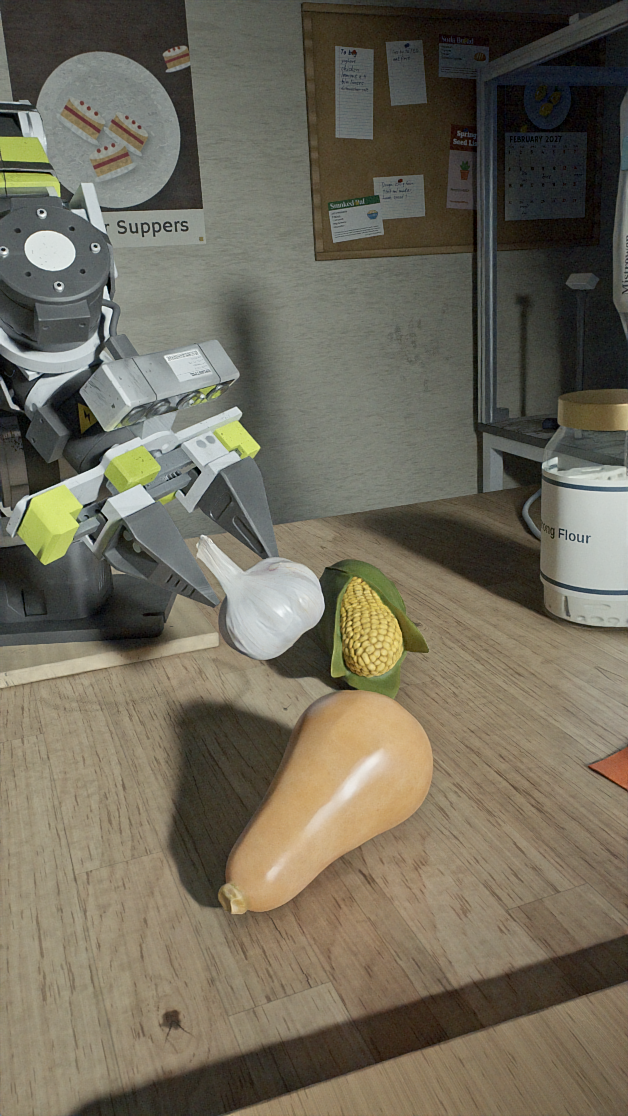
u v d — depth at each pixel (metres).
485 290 2.511
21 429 0.627
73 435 0.489
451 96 2.422
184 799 0.466
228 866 0.374
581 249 2.698
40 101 2.082
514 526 0.916
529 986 0.332
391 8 2.299
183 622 0.678
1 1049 0.319
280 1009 0.329
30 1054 0.316
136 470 0.472
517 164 2.535
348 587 0.593
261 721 0.544
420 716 0.538
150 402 0.448
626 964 0.340
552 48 2.069
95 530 0.476
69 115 2.111
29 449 0.627
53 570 0.662
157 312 2.298
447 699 0.557
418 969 0.344
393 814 0.403
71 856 0.425
